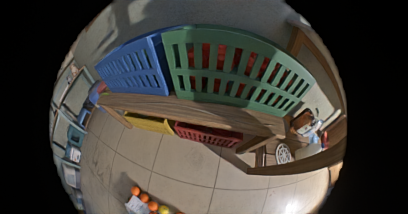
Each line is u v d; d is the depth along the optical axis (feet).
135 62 0.601
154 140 2.317
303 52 0.499
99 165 1.804
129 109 1.011
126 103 1.024
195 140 2.170
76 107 1.850
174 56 0.581
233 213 1.409
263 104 0.775
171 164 2.043
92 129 2.480
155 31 0.884
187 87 0.809
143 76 0.764
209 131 2.337
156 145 2.255
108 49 1.137
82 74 1.609
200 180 1.871
